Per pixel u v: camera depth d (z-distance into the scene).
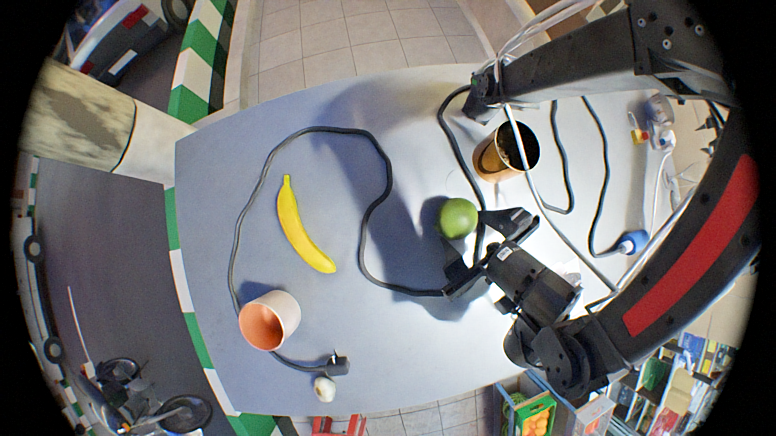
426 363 0.359
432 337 0.360
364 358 0.358
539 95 0.196
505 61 0.224
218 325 0.357
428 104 0.374
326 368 0.323
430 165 0.370
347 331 0.360
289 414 0.351
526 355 0.201
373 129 0.372
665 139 0.353
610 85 0.107
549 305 0.177
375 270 0.364
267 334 0.324
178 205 0.364
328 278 0.363
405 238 0.366
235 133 0.370
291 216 0.336
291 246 0.364
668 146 0.355
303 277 0.362
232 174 0.367
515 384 1.292
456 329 0.361
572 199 0.363
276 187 0.367
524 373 1.296
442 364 0.359
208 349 0.354
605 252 0.368
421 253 0.365
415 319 0.361
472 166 0.371
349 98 0.374
